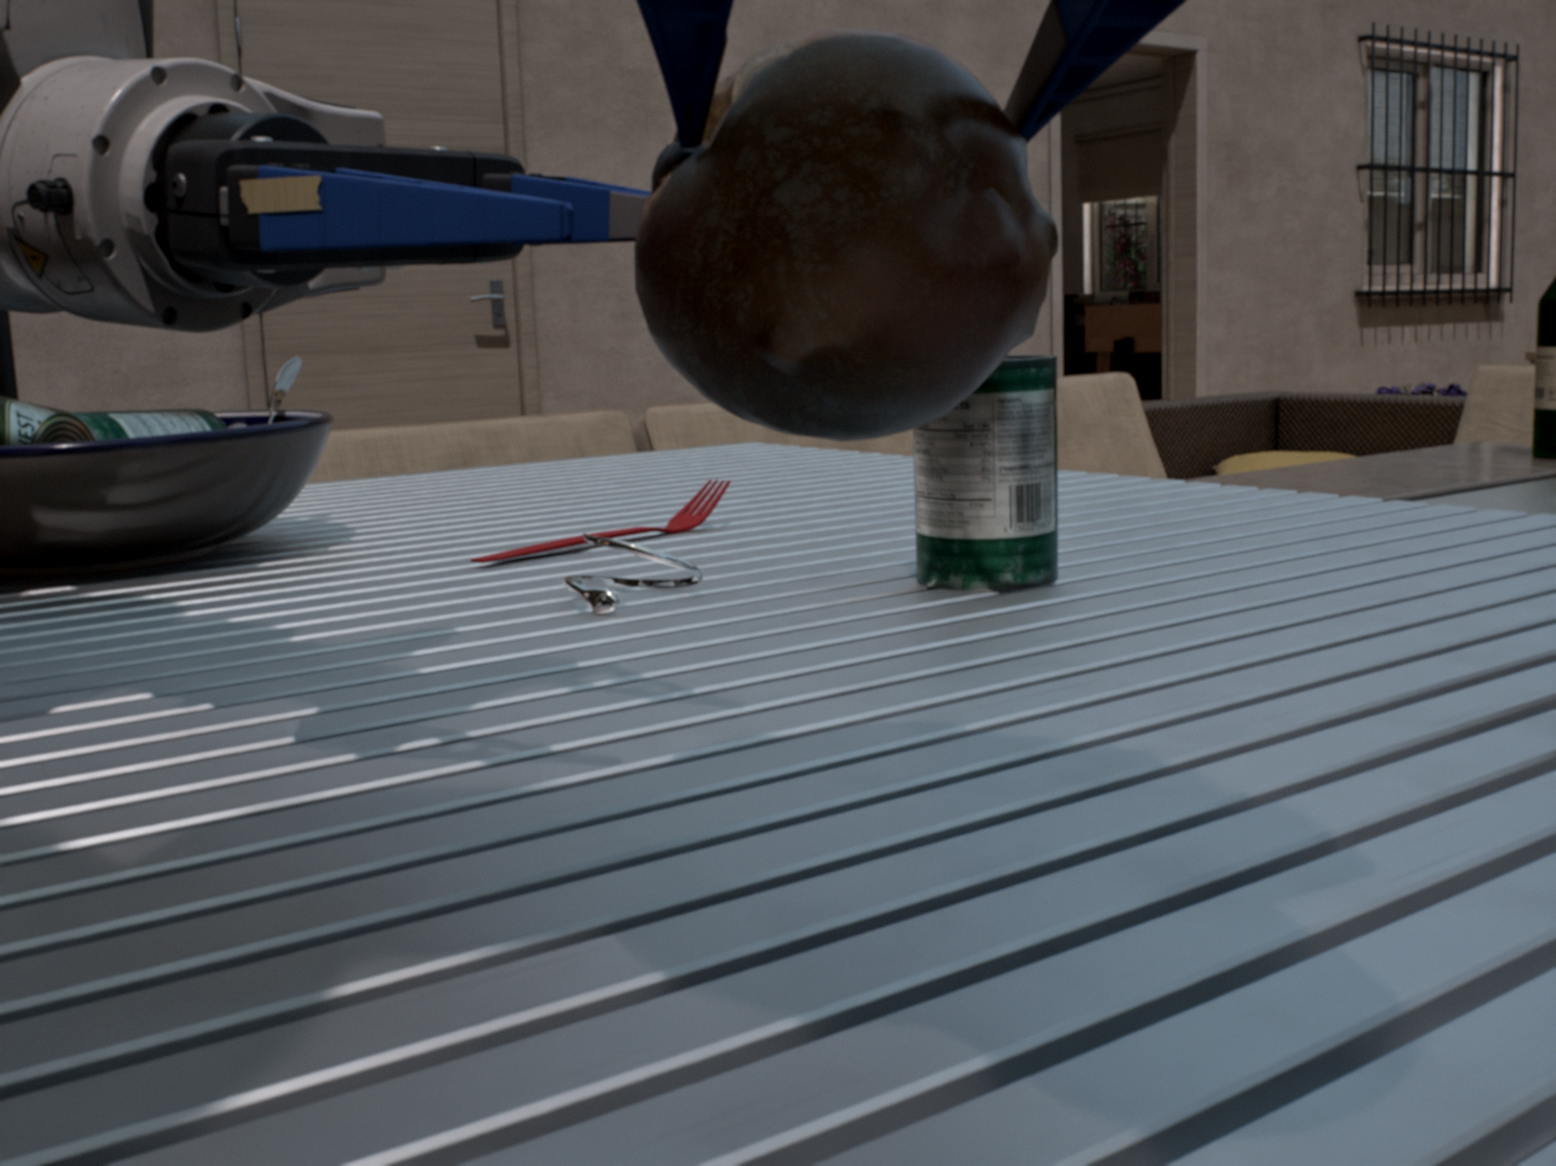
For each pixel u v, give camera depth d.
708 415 3.112
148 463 0.827
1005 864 0.368
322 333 4.591
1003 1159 0.239
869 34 0.345
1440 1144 0.237
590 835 0.401
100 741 0.512
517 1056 0.280
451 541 0.971
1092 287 12.115
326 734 0.516
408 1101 0.264
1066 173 12.066
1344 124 7.158
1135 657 0.583
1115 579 0.744
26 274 0.485
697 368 0.362
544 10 4.855
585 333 5.081
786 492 1.165
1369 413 3.986
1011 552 0.722
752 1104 0.259
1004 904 0.343
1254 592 0.697
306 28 4.447
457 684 0.578
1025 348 6.188
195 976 0.328
